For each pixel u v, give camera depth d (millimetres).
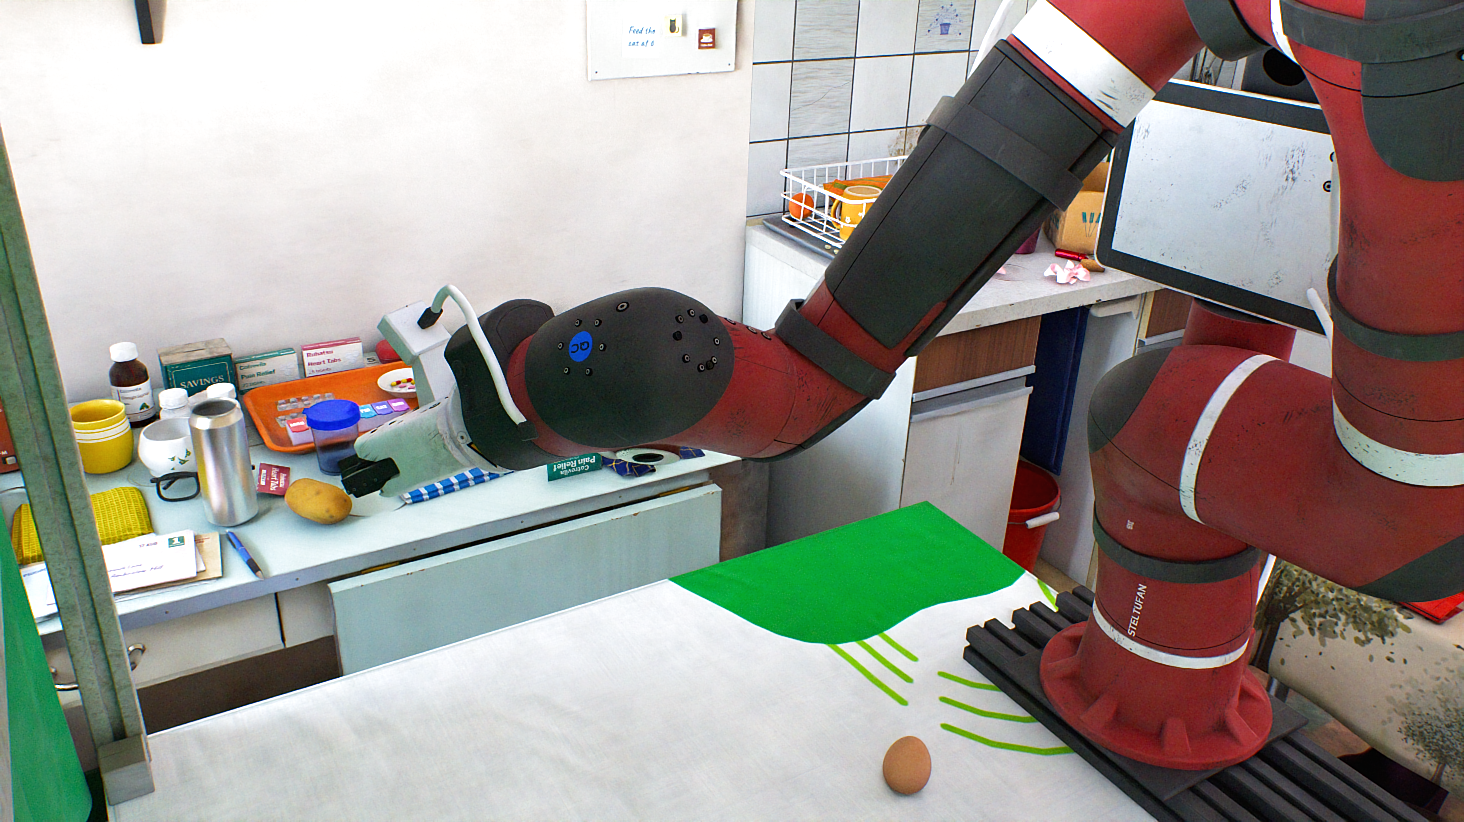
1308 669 1509
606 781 1025
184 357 1821
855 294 717
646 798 1008
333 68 1870
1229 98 864
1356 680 1451
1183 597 975
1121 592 1008
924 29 2450
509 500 1636
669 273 2359
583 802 1001
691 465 1750
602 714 1104
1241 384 823
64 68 1680
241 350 1972
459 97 1995
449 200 2058
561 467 1691
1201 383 836
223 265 1902
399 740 1062
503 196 2108
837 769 1049
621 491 1680
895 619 1260
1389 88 505
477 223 2102
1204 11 585
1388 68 501
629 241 2281
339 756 1040
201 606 1413
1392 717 1414
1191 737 1022
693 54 2183
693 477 1740
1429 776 1389
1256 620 1527
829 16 2316
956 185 672
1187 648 990
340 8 1840
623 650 1194
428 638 1571
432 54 1943
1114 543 990
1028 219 684
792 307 746
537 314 744
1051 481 2575
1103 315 2258
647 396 645
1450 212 537
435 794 1003
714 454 1785
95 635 961
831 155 2454
